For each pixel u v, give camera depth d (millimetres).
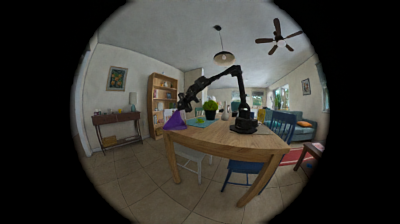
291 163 377
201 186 561
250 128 409
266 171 194
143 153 1018
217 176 701
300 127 687
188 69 2742
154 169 728
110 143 651
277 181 297
